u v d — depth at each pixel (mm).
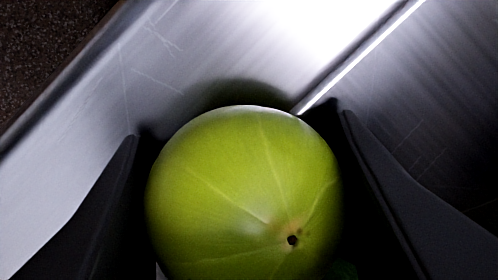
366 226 100
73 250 86
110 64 116
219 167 95
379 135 125
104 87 118
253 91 120
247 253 95
